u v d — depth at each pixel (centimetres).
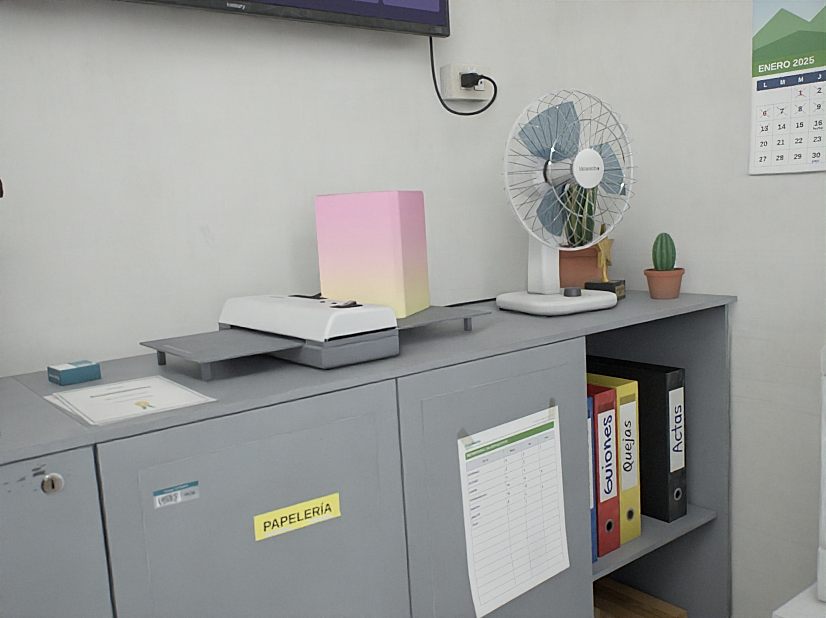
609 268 183.6
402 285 127.1
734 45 152.4
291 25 144.0
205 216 136.3
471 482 114.4
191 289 135.6
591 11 178.3
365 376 101.5
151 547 85.4
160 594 86.4
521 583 121.8
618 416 148.8
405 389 105.9
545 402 123.3
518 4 179.2
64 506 79.6
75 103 121.9
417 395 107.3
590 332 129.0
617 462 148.6
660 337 170.9
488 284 179.3
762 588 162.5
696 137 161.4
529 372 120.8
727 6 152.5
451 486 112.2
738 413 161.8
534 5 182.4
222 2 127.5
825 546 97.3
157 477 85.2
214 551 90.0
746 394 159.8
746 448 161.4
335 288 129.4
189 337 119.8
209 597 90.0
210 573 89.9
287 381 100.3
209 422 88.7
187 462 87.3
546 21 185.2
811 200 144.5
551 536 126.2
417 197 134.2
